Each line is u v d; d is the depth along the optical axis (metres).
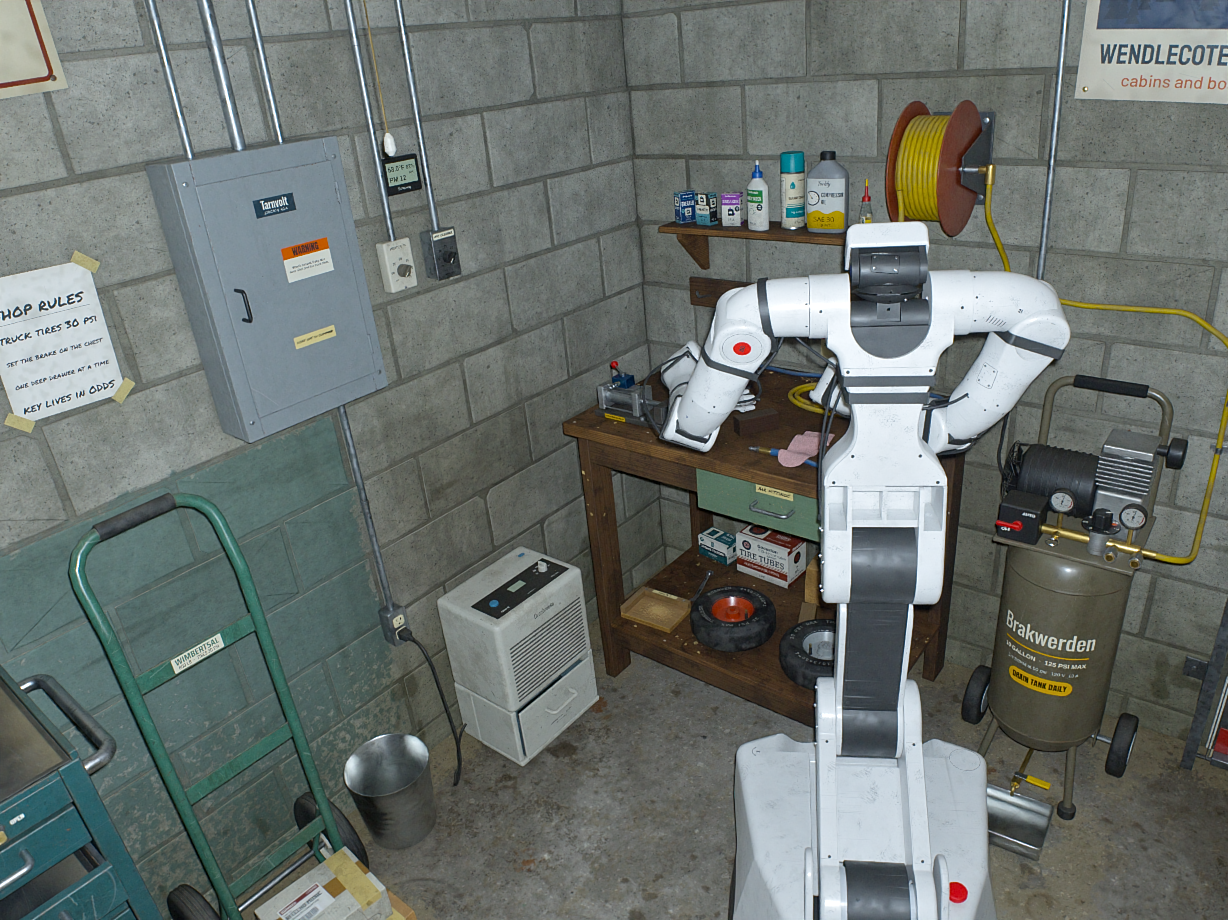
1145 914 1.860
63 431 1.578
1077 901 1.911
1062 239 2.015
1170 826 2.062
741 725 2.533
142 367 1.670
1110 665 2.006
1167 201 1.846
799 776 1.852
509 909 2.037
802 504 2.017
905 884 1.489
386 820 2.161
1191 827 2.051
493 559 2.587
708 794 2.309
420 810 2.202
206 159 1.567
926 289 1.363
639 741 2.511
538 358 2.555
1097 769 2.250
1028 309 1.297
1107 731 2.367
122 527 1.476
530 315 2.491
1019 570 1.979
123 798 1.816
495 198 2.293
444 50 2.062
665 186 2.664
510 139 2.288
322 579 2.123
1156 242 1.891
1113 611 1.913
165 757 1.566
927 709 2.520
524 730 2.372
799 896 1.587
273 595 2.016
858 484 1.428
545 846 2.198
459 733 2.602
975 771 1.816
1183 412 1.994
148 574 1.766
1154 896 1.897
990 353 1.378
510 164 2.307
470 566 2.523
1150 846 2.018
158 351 1.688
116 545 1.701
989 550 2.460
